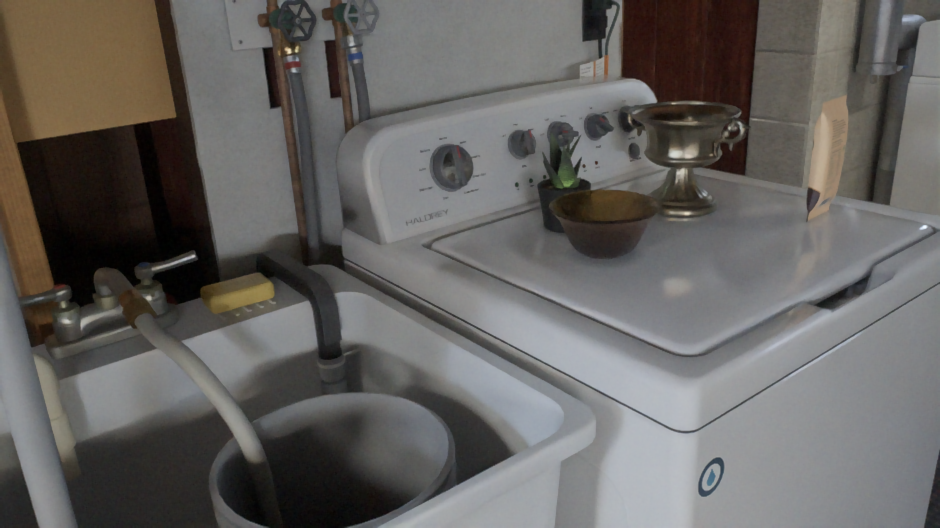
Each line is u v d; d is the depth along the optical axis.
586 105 1.415
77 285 1.686
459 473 1.006
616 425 0.844
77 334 0.980
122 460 0.988
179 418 1.022
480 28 1.485
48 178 1.599
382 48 1.368
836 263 1.012
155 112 1.245
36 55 1.124
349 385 1.165
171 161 1.803
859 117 2.476
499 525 0.763
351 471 0.963
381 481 0.963
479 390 0.931
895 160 2.518
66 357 0.975
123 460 0.988
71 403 0.936
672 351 0.830
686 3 2.544
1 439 0.897
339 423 0.941
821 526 1.036
